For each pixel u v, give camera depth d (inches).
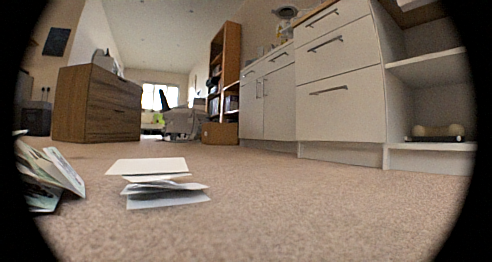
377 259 5.16
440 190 10.74
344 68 28.10
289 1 72.77
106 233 6.49
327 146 32.89
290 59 47.29
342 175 20.37
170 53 197.81
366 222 8.36
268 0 87.80
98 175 15.78
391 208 9.58
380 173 20.01
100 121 53.88
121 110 66.24
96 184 12.97
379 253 5.50
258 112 60.49
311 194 14.00
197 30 151.51
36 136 55.38
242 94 71.48
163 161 14.38
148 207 10.25
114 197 10.95
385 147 22.27
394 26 29.35
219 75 121.14
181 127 97.00
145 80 247.55
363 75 25.04
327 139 30.90
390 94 23.46
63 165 9.60
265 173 22.37
